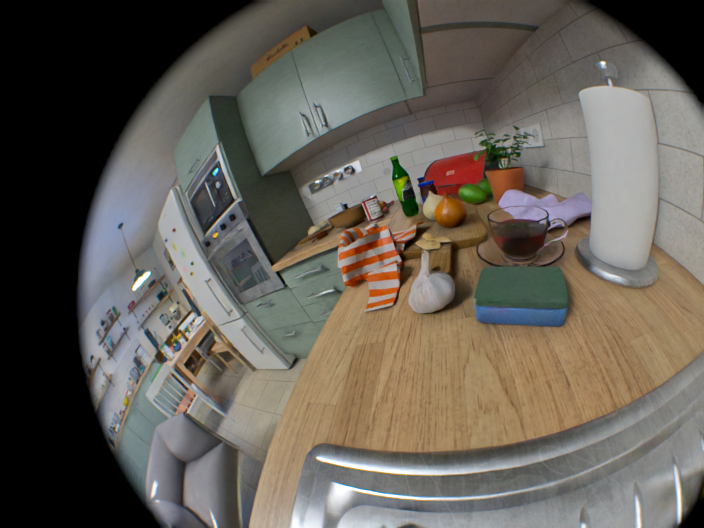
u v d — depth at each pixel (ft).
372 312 0.937
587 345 0.472
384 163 3.732
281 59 1.262
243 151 2.270
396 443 0.439
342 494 0.334
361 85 1.973
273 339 4.706
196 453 1.410
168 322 5.543
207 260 2.864
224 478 1.429
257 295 3.650
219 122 1.463
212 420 3.977
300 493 0.328
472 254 1.106
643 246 0.476
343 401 0.583
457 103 2.818
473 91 2.198
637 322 0.433
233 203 2.490
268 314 4.100
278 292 3.658
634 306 0.480
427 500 0.302
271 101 1.875
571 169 1.292
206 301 3.624
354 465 0.398
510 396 0.455
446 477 0.337
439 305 0.734
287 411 0.588
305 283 3.512
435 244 1.154
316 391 0.641
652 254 0.612
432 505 0.294
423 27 0.547
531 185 2.266
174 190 1.757
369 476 0.370
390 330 0.800
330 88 1.945
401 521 0.278
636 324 0.431
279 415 3.926
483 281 0.698
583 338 0.495
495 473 0.314
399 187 2.059
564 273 0.749
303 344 4.675
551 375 0.455
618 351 0.407
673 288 0.421
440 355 0.633
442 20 0.461
